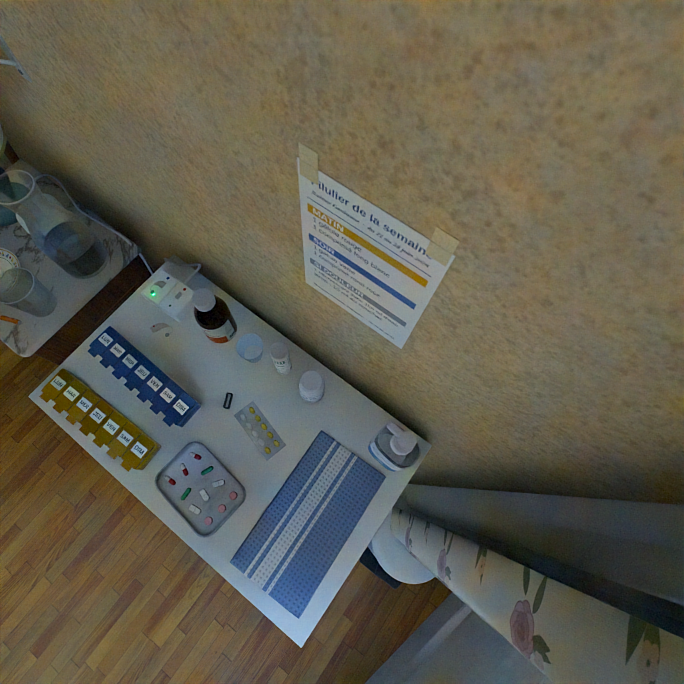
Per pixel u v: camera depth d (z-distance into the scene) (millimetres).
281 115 293
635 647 248
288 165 338
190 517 620
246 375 704
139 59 354
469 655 967
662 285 207
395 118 232
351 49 214
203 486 636
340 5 199
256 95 293
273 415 682
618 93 155
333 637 1244
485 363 388
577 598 312
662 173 167
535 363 335
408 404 650
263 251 528
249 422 675
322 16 210
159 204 659
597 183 187
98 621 1240
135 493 633
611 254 212
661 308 218
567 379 323
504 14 159
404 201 282
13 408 1456
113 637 1227
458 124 209
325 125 272
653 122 155
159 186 588
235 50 270
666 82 143
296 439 669
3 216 899
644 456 338
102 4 324
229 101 319
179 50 308
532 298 276
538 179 205
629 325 241
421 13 178
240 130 342
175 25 288
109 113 493
